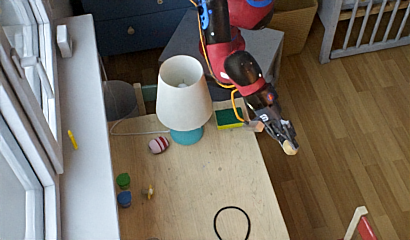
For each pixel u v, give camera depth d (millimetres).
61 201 1425
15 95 1163
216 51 1663
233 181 1820
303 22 2663
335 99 2679
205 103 1745
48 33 1664
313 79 2762
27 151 1260
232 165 1859
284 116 2627
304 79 2765
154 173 1850
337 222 2283
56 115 1481
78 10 2939
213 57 1666
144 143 1927
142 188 1816
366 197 2349
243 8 1952
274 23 2619
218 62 1636
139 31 2691
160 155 1894
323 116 2618
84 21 1839
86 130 1562
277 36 2382
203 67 2287
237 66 1527
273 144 2530
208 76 2281
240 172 1841
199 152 1896
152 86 2093
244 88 1550
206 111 1769
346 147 2506
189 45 2369
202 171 1848
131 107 2557
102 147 1524
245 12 1952
